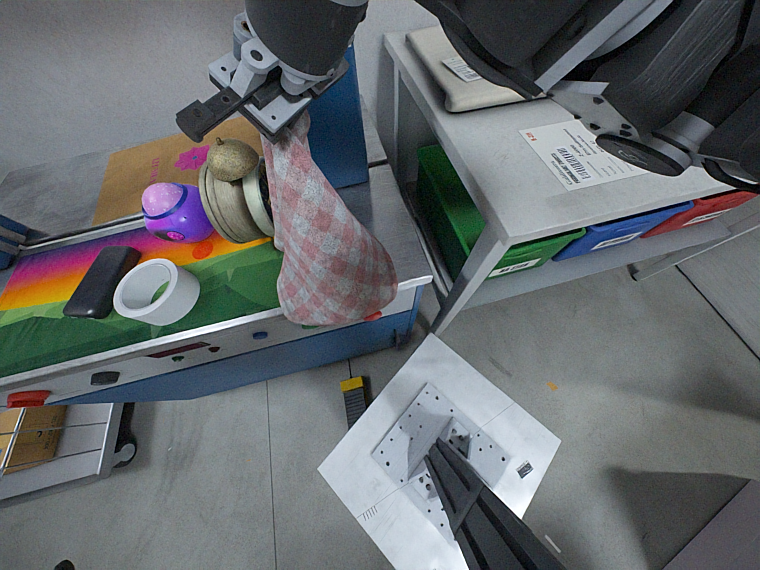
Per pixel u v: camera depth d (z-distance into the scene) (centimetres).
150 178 53.6
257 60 12.1
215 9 49.5
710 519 80.6
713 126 12.5
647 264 125.3
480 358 108.6
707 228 85.4
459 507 27.7
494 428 57.0
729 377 99.8
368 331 67.9
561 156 36.6
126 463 92.3
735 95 11.7
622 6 9.1
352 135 39.8
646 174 34.4
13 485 80.3
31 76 50.4
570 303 117.8
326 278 30.9
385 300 38.2
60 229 48.3
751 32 9.4
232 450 96.7
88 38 48.1
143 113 61.8
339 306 34.3
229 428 100.3
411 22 59.8
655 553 77.7
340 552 81.8
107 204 50.7
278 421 100.9
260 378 90.8
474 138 39.4
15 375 35.2
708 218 79.0
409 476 52.9
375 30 59.5
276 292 39.5
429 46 50.7
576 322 113.6
